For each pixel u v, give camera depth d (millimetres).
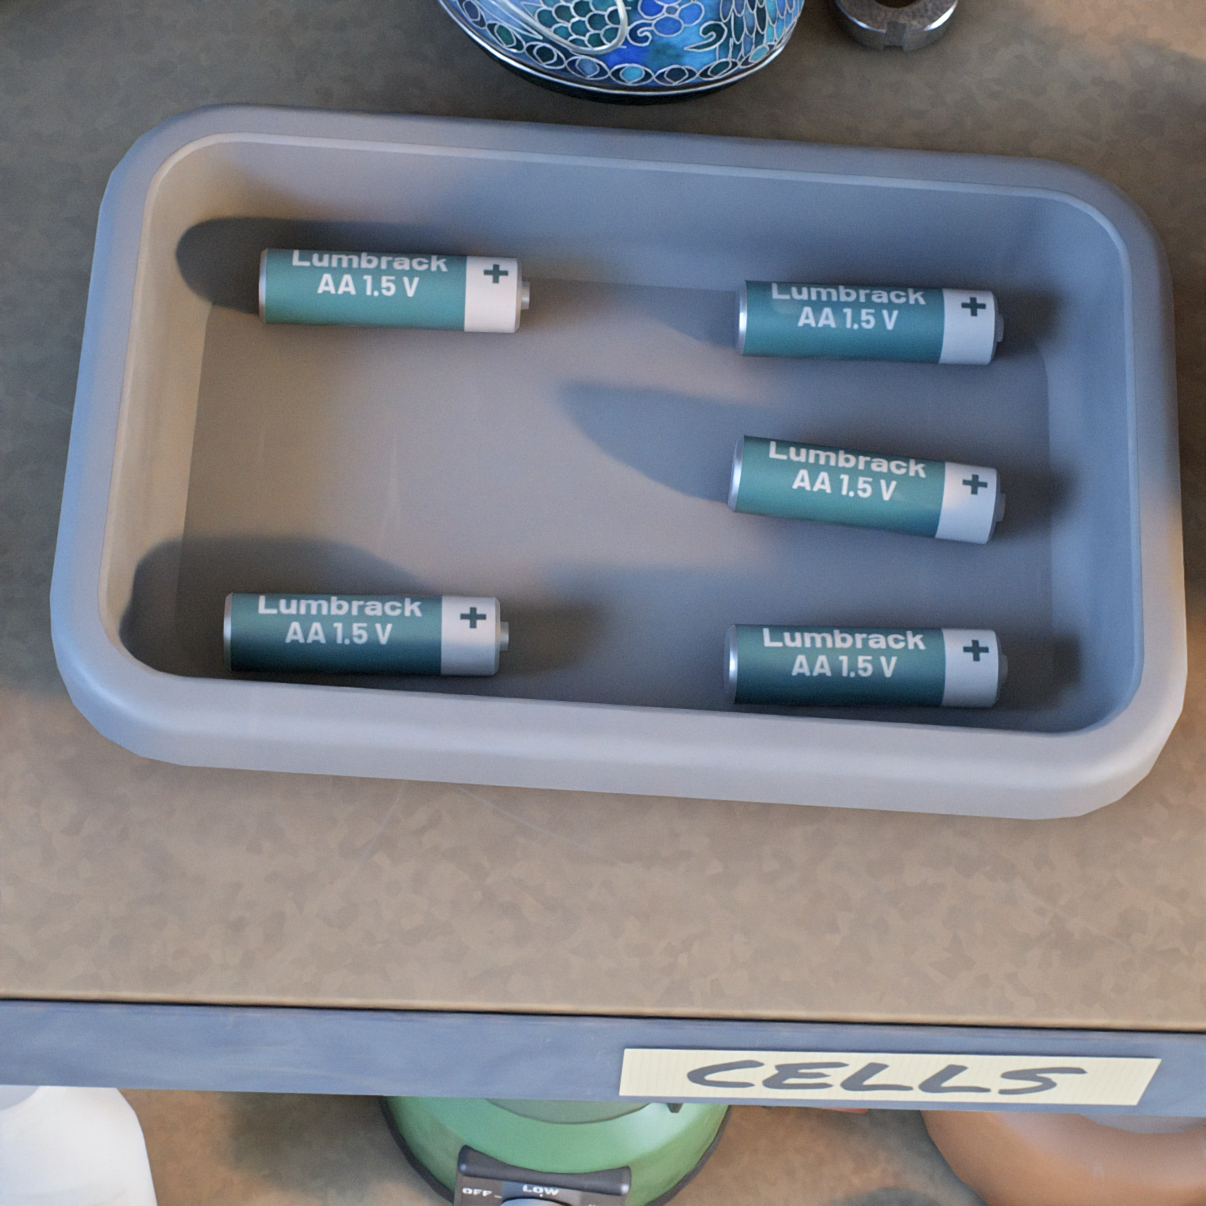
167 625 611
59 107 664
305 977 588
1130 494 607
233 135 628
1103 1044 596
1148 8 691
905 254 649
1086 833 609
